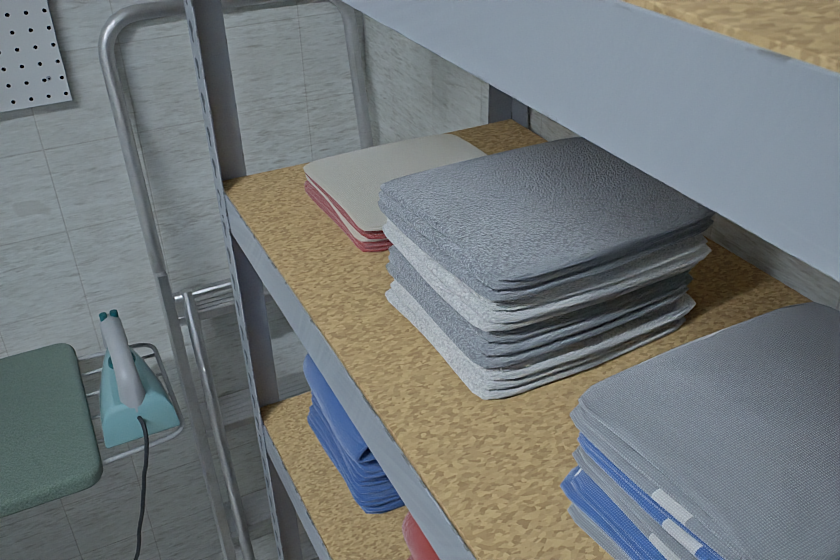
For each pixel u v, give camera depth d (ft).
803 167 0.659
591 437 1.490
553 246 1.856
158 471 5.694
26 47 4.003
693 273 2.449
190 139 4.678
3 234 4.453
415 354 2.140
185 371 4.763
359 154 3.011
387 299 2.362
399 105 4.651
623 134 0.852
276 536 4.032
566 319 1.975
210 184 4.863
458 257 1.874
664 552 1.424
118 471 5.540
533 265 1.803
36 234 4.535
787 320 1.733
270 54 4.656
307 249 2.614
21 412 4.154
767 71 0.667
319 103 4.936
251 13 4.499
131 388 3.877
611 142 0.874
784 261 2.414
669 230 1.951
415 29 1.227
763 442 1.413
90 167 4.496
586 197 2.043
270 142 4.911
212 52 2.829
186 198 4.836
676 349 1.663
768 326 1.715
